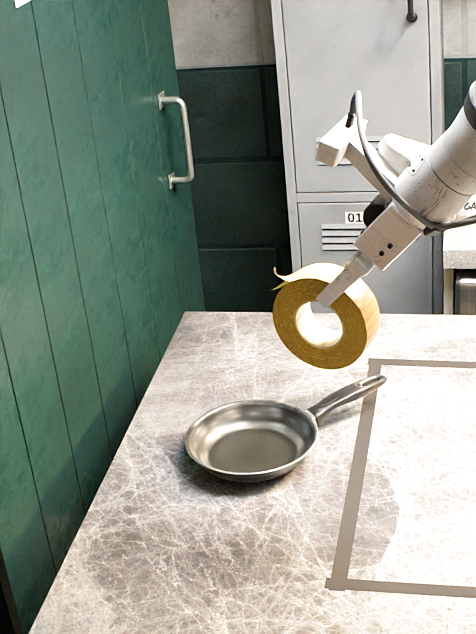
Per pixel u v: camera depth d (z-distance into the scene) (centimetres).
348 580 146.0
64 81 181.5
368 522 155.5
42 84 174.9
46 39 174.4
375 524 154.9
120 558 156.1
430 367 187.6
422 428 172.9
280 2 207.7
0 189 166.9
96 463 208.5
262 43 242.9
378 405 180.0
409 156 122.5
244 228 269.2
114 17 195.7
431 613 138.6
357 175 223.1
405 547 149.9
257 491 165.0
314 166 224.4
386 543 151.2
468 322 198.8
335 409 180.6
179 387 192.8
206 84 251.6
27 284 177.7
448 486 159.8
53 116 179.4
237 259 274.3
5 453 176.8
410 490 160.2
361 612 140.6
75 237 191.2
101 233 200.3
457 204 119.0
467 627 135.6
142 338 222.3
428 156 118.1
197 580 150.1
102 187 198.9
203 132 258.2
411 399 180.2
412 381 184.7
